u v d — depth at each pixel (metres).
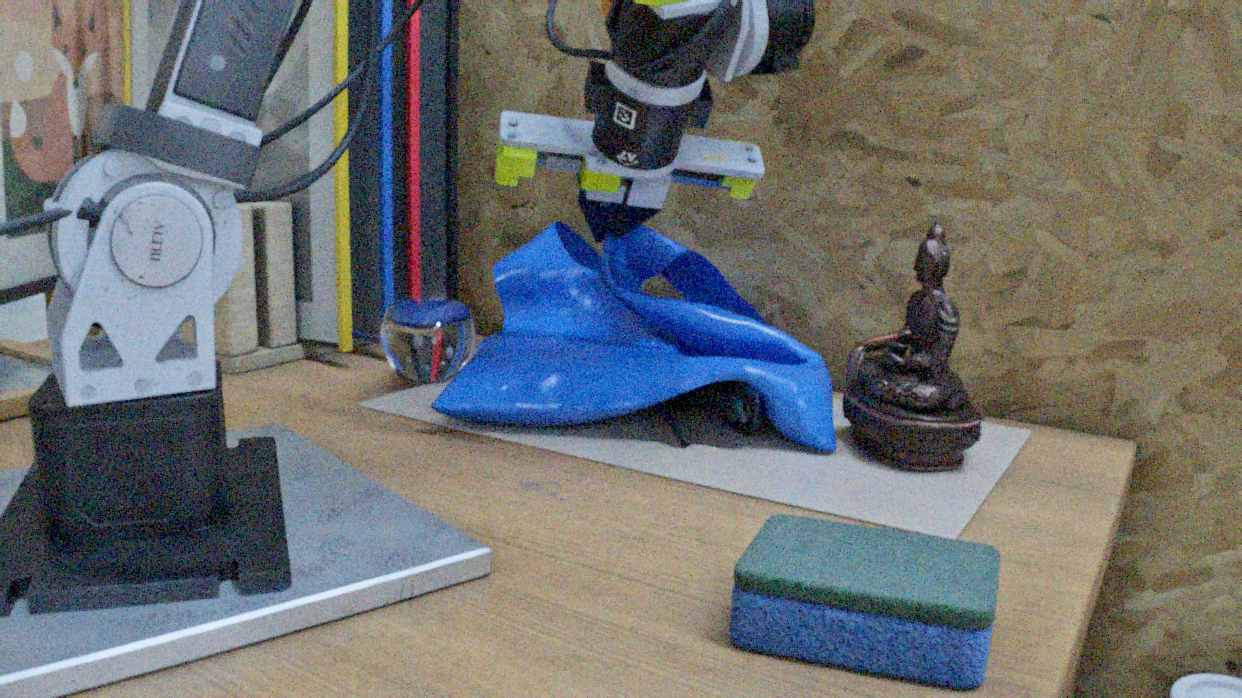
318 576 0.381
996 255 0.665
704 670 0.346
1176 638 0.639
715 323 0.663
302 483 0.483
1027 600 0.400
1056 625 0.378
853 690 0.333
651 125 0.556
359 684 0.329
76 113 0.949
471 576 0.411
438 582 0.400
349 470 0.504
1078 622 0.382
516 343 0.657
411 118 0.796
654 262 0.668
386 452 0.576
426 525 0.436
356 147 0.790
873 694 0.330
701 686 0.336
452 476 0.539
